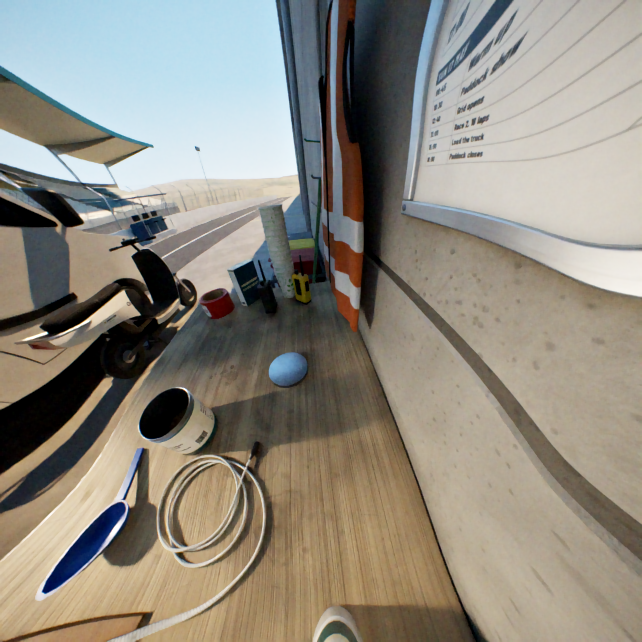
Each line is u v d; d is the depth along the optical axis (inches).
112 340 47.38
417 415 9.23
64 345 32.28
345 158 9.41
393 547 7.06
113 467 9.83
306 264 53.68
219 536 7.52
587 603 2.72
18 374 33.58
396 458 10.53
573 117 2.02
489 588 4.34
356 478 9.88
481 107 3.03
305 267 54.32
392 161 8.02
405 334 9.77
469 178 4.04
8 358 32.83
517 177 2.83
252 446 11.63
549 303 2.91
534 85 2.30
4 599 6.69
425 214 5.97
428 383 7.98
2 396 32.01
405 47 4.85
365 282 15.93
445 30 3.44
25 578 6.89
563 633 3.12
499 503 4.01
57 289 40.95
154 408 10.63
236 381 16.01
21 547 7.50
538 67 2.27
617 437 2.09
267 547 7.34
